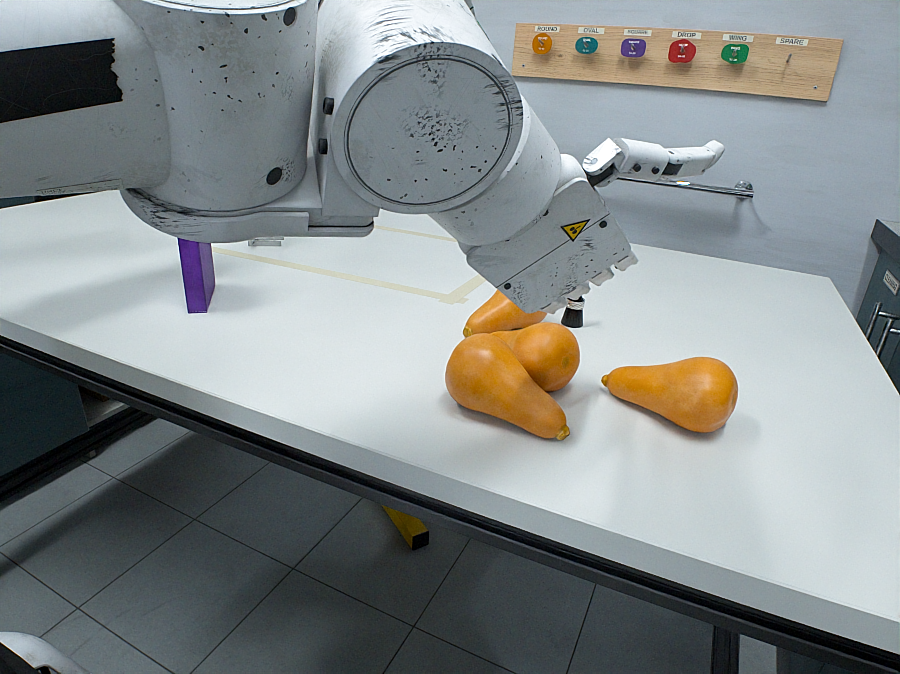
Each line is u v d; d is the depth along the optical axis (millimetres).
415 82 196
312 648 1129
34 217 1046
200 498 1511
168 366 544
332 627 1178
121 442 1710
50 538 1335
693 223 1311
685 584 367
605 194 1376
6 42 147
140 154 189
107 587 1221
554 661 1135
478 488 412
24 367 1377
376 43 192
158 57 169
